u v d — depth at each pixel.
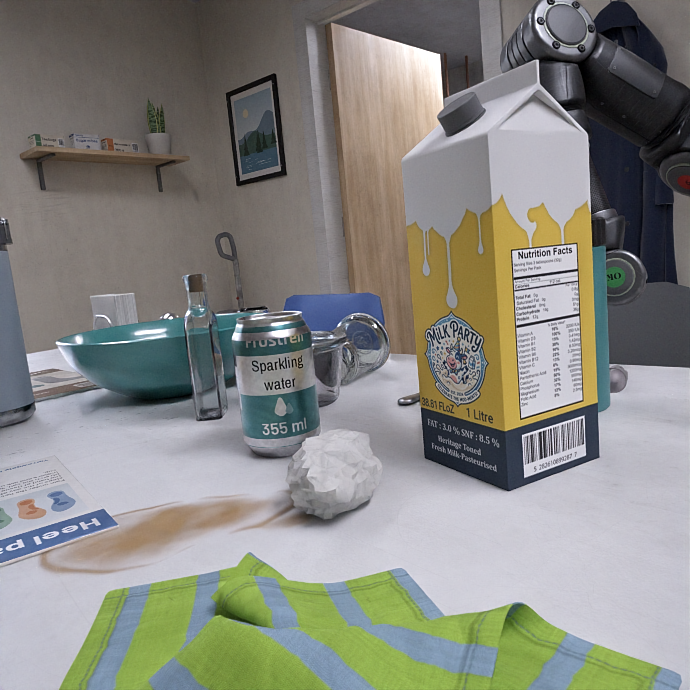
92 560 0.343
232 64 3.306
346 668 0.202
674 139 0.744
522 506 0.360
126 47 3.123
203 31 3.419
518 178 0.366
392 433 0.530
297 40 2.949
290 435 0.484
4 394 0.682
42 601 0.304
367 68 3.164
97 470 0.504
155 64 3.248
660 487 0.368
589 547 0.306
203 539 0.356
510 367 0.375
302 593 0.275
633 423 0.494
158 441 0.574
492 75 2.323
